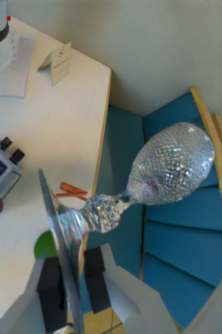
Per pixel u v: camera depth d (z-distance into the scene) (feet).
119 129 2.371
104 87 1.736
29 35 1.646
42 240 0.229
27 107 1.007
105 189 1.356
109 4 1.474
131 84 2.340
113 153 1.920
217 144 1.160
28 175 0.604
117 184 1.488
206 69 1.860
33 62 1.390
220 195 0.599
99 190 1.313
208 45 1.570
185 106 2.045
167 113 2.349
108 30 1.708
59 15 1.646
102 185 1.396
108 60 2.045
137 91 2.454
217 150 1.057
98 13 1.569
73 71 1.646
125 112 2.786
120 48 1.868
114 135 2.215
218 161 0.927
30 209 0.408
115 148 2.013
